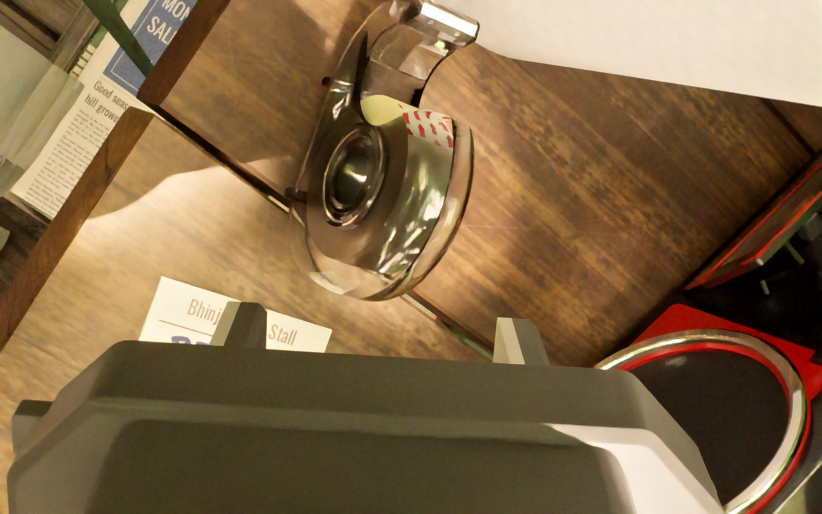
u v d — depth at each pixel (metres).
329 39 0.457
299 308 0.472
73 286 0.427
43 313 0.424
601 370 0.232
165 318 0.445
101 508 0.185
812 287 0.551
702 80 0.396
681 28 0.369
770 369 0.489
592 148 0.527
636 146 0.539
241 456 0.201
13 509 0.217
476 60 0.490
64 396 0.227
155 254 0.440
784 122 0.589
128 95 0.914
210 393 0.214
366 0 0.461
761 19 0.338
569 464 0.205
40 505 0.215
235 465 0.198
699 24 0.361
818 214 0.573
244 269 0.458
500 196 0.508
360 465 0.201
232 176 0.449
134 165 0.430
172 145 0.435
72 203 0.438
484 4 0.448
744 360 0.502
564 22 0.417
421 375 0.225
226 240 0.452
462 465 0.203
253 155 0.451
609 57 0.420
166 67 0.442
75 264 0.426
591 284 0.541
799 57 0.338
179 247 0.444
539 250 0.523
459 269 0.505
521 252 0.519
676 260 0.563
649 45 0.391
